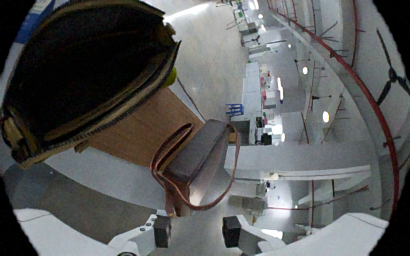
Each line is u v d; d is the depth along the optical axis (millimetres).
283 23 6994
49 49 51
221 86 3317
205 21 2750
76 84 156
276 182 10165
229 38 4734
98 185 187
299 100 9071
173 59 150
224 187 3145
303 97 9027
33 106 78
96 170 189
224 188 3143
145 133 299
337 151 1779
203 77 2462
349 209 2357
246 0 11050
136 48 166
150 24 154
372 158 1121
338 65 2714
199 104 2271
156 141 329
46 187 398
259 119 3449
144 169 291
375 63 1205
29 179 283
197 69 2274
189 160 285
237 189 4275
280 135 11569
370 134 1268
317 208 5156
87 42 96
